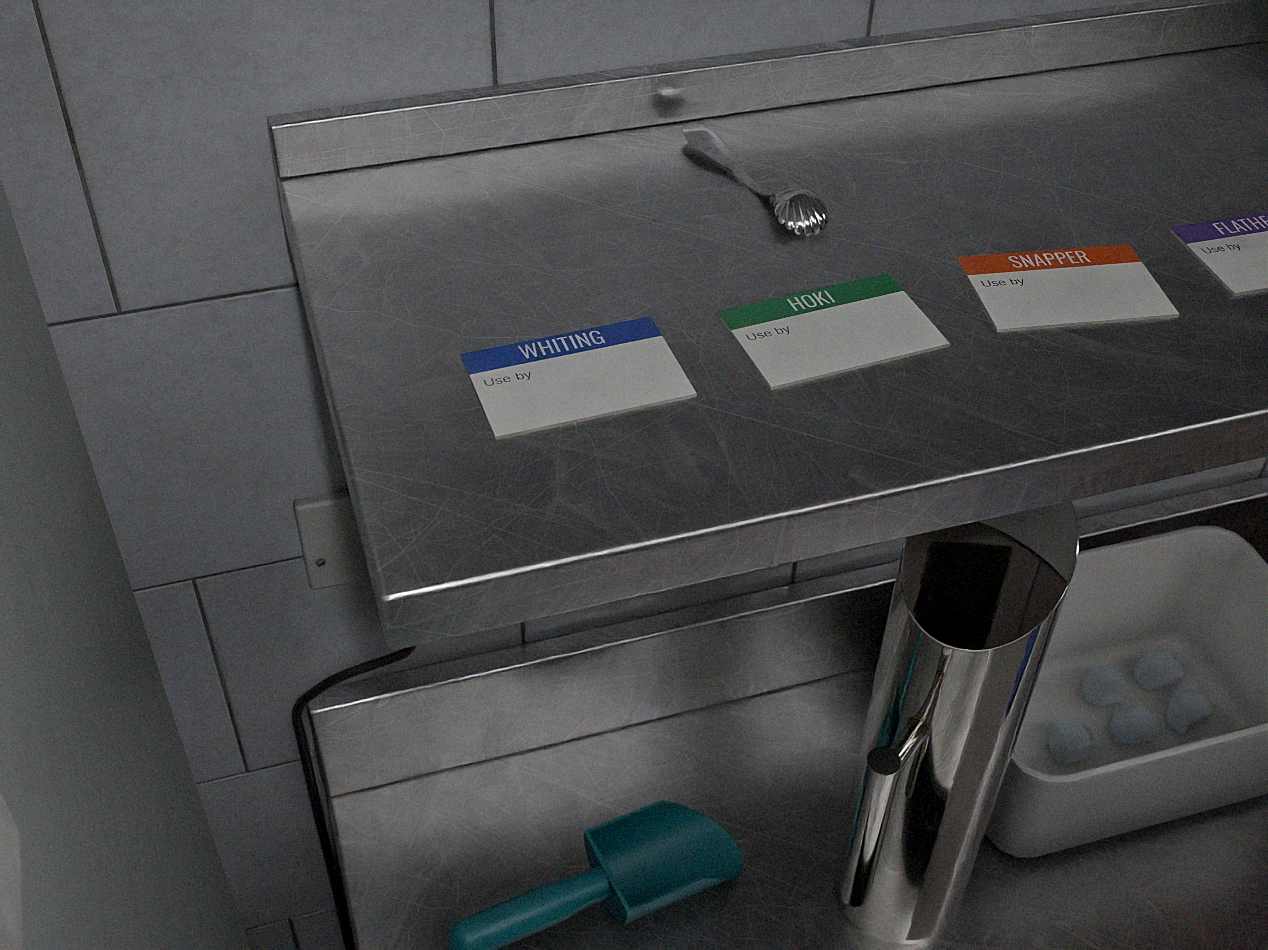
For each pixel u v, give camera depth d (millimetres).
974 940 958
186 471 823
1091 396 595
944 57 774
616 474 554
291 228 674
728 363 606
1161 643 1145
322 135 694
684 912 970
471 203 692
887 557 1077
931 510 566
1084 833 988
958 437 574
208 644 922
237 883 1103
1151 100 781
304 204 688
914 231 681
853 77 765
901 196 704
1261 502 1142
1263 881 995
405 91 708
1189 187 716
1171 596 1118
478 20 695
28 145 667
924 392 594
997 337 622
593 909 970
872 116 761
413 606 512
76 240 707
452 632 528
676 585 549
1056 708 1100
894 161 728
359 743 999
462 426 573
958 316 633
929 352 614
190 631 909
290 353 791
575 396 585
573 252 663
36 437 552
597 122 736
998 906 977
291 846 1092
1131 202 704
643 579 541
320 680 977
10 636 434
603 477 553
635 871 988
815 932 961
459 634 530
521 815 1023
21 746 418
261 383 798
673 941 954
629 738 1074
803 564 1052
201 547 865
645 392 588
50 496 558
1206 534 1079
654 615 1032
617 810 1028
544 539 528
